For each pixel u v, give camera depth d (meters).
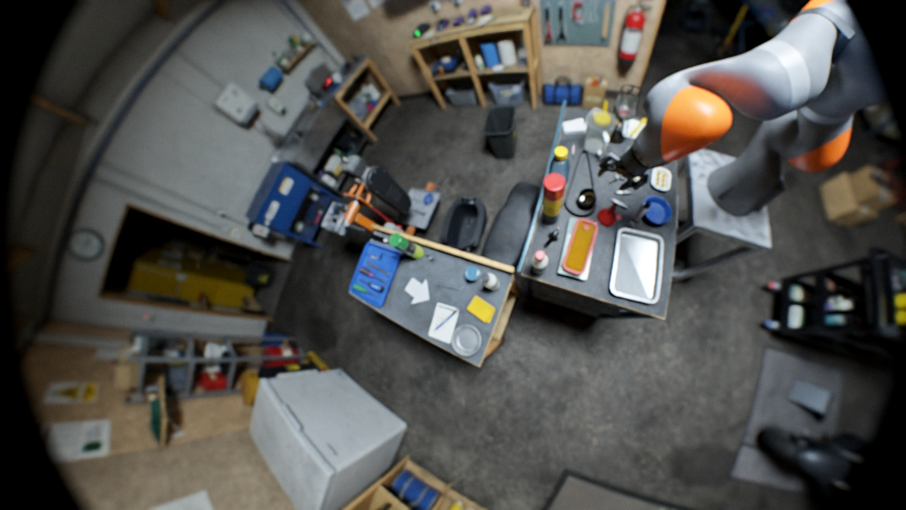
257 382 1.323
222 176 1.657
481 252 1.705
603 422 1.081
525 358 1.404
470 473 1.241
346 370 1.883
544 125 1.932
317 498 0.734
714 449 0.721
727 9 1.431
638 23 0.948
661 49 1.694
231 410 1.183
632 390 1.080
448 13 1.538
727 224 0.552
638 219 0.630
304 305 2.384
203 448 0.765
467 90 2.398
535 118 1.997
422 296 0.962
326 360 2.009
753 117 0.204
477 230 1.629
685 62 1.532
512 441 1.239
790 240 0.818
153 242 2.328
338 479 0.833
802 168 0.261
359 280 1.124
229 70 1.335
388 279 1.054
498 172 1.946
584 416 1.139
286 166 1.870
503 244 1.638
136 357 0.682
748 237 0.504
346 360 1.917
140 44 0.611
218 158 1.567
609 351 1.217
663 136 0.305
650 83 1.636
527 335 1.449
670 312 1.128
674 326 1.091
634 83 1.490
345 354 1.942
